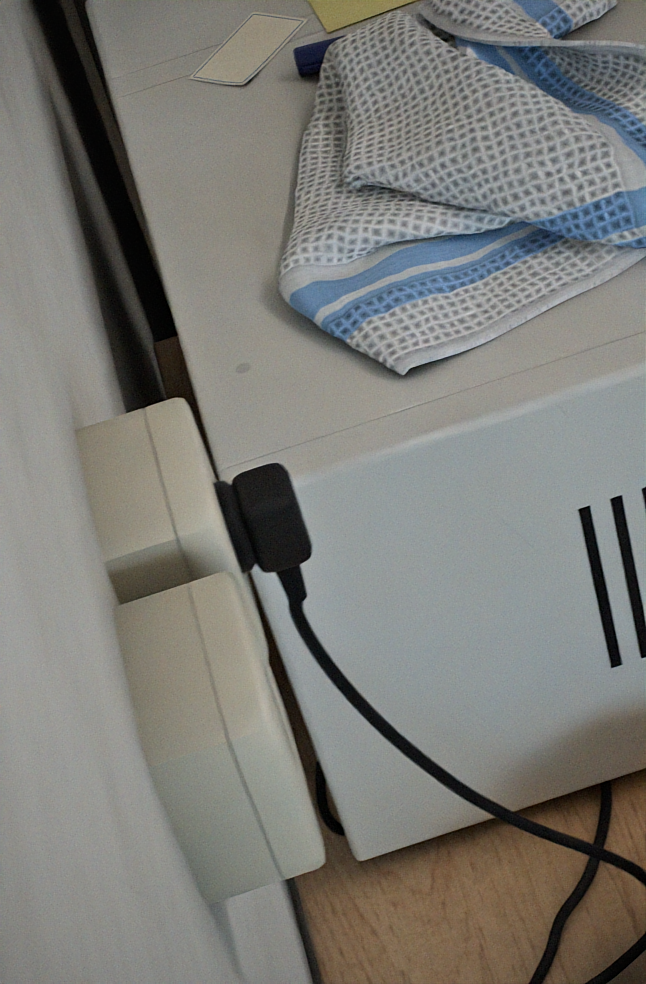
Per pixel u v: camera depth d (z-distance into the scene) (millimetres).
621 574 1076
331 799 1230
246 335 1077
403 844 1173
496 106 1070
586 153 1043
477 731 1128
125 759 654
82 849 514
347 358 1047
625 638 1107
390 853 1194
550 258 1061
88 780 561
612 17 1206
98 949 490
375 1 1272
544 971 1112
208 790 711
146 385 1419
